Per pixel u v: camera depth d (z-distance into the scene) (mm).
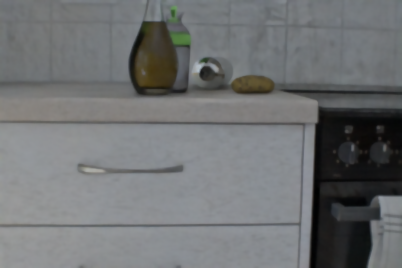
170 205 1127
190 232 1136
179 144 1116
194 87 1477
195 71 1389
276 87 1712
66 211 1111
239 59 1686
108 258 1128
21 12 1618
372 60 1720
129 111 1081
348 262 1184
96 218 1117
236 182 1133
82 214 1114
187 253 1140
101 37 1645
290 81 1706
